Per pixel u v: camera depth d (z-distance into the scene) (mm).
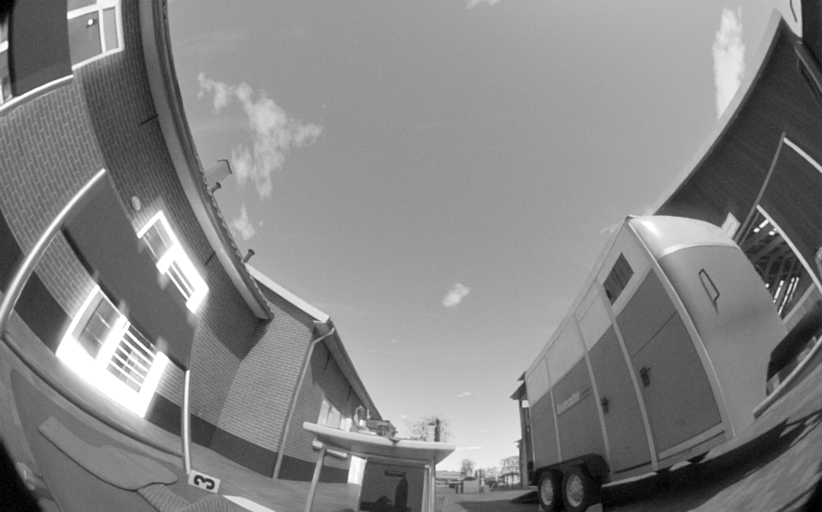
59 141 786
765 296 928
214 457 2242
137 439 176
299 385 4134
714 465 756
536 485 2432
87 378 1025
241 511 187
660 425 1086
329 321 5216
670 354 1231
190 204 3138
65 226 148
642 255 1739
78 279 1185
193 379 2910
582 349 2523
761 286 1005
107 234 255
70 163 1004
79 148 1094
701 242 1445
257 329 4914
